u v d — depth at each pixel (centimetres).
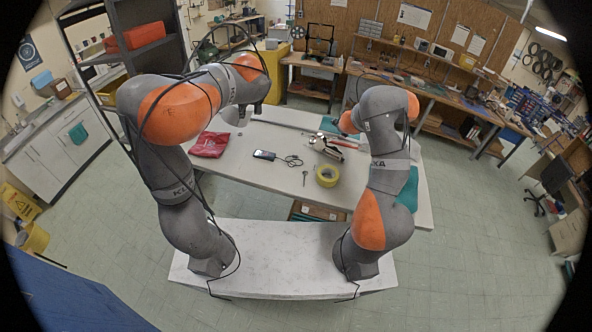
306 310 117.3
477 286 117.8
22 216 106.4
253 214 168.3
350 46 246.0
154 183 39.0
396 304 117.7
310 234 96.5
